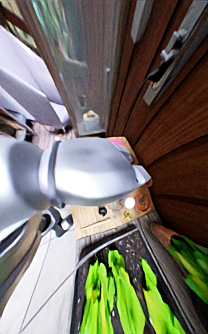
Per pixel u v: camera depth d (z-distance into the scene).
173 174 0.280
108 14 0.604
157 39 0.317
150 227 0.343
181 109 0.243
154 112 0.303
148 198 0.405
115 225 0.347
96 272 0.246
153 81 0.261
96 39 0.828
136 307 0.229
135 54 0.393
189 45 0.230
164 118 0.274
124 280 0.244
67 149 0.051
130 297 0.235
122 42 0.472
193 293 0.306
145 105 0.336
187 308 0.298
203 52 0.233
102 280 0.231
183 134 0.239
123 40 0.471
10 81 0.981
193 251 0.257
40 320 0.768
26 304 0.785
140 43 0.374
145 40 0.356
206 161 0.220
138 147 0.494
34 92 0.945
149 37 0.343
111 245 0.281
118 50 0.478
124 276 0.245
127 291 0.238
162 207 0.366
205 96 0.219
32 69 1.180
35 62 1.151
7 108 1.599
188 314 0.296
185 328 0.263
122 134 0.685
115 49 0.488
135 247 0.285
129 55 0.427
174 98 0.263
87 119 1.188
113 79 0.527
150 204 0.380
